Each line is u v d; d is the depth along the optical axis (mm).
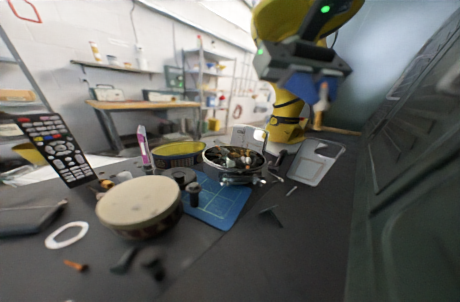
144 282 159
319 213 272
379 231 174
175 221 224
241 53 3097
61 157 254
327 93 179
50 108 1235
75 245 190
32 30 1251
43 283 153
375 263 149
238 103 3877
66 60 1462
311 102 176
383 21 758
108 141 2001
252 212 263
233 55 2967
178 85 2304
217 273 171
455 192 118
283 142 618
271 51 182
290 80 186
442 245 102
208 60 2612
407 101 372
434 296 90
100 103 1493
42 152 232
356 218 249
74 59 1496
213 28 2393
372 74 856
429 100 253
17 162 1429
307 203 295
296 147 580
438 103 221
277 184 351
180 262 180
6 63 1239
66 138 250
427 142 196
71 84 1564
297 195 317
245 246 204
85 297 145
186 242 203
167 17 1879
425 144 197
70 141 256
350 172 435
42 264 168
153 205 193
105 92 1601
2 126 1149
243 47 2919
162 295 150
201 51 1979
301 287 164
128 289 153
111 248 189
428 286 96
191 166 399
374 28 785
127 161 406
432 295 91
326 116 1083
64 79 1512
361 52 849
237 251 197
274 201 294
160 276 154
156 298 148
